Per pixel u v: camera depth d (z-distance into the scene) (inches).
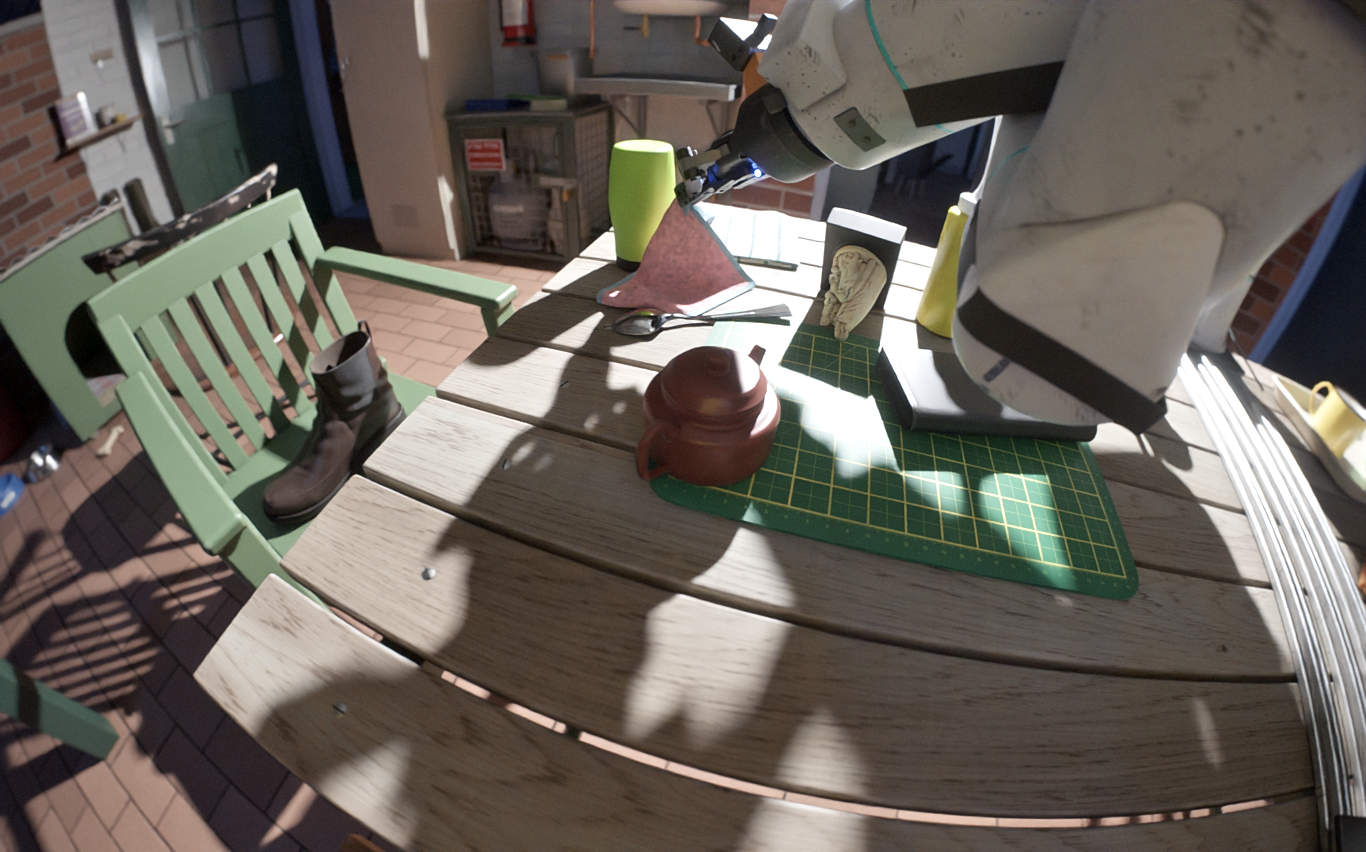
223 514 13.80
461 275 27.76
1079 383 5.86
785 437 13.01
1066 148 4.47
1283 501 9.96
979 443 13.03
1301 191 2.23
